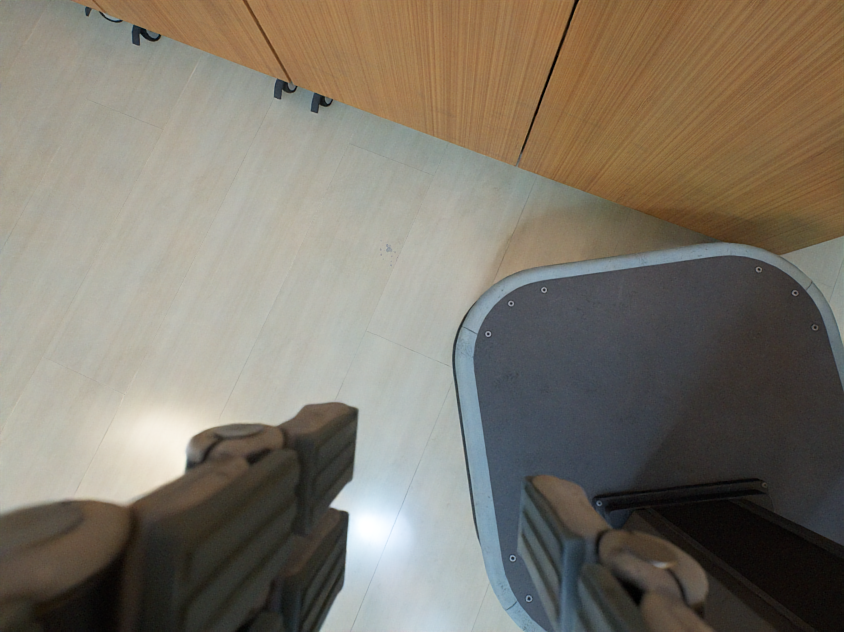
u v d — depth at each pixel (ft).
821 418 1.298
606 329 1.370
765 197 1.611
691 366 1.339
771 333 1.341
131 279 2.396
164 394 2.292
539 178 2.349
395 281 2.311
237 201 2.429
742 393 1.320
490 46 1.437
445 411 2.198
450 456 2.165
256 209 2.416
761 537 0.996
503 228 2.320
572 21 1.219
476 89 1.685
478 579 2.076
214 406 2.268
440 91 1.796
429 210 2.358
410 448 2.181
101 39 2.629
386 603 2.083
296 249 2.369
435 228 2.342
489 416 1.351
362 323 2.288
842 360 1.320
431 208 2.359
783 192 1.546
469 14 1.344
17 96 2.603
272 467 0.171
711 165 1.560
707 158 1.533
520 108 1.687
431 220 2.349
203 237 2.409
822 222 1.620
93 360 2.341
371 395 2.230
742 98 1.238
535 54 1.390
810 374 1.317
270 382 2.270
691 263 1.385
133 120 2.538
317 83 2.162
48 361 2.354
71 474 2.259
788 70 1.106
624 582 0.182
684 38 1.133
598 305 1.382
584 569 0.184
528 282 1.409
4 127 2.577
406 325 2.273
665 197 1.874
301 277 2.344
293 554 0.233
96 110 2.561
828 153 1.305
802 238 1.765
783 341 1.335
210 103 2.527
